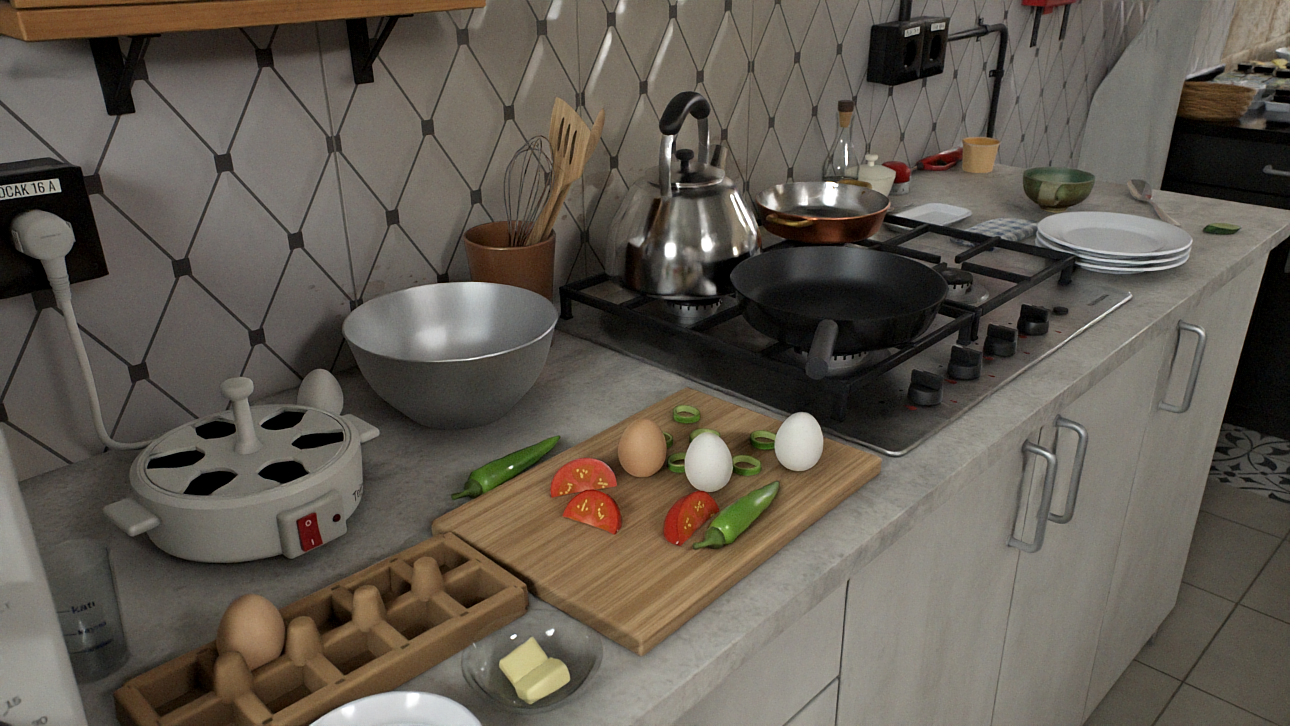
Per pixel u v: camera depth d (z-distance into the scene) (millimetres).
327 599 773
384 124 1131
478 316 1159
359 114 1106
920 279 1217
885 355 1201
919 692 1171
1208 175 2784
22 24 781
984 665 1318
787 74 1638
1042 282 1430
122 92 918
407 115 1149
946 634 1183
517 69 1242
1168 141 2667
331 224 1119
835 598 940
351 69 1085
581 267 1420
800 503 898
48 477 972
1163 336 1479
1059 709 1660
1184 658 2119
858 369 1165
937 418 1068
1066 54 2386
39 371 952
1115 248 1486
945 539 1098
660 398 1119
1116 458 1489
